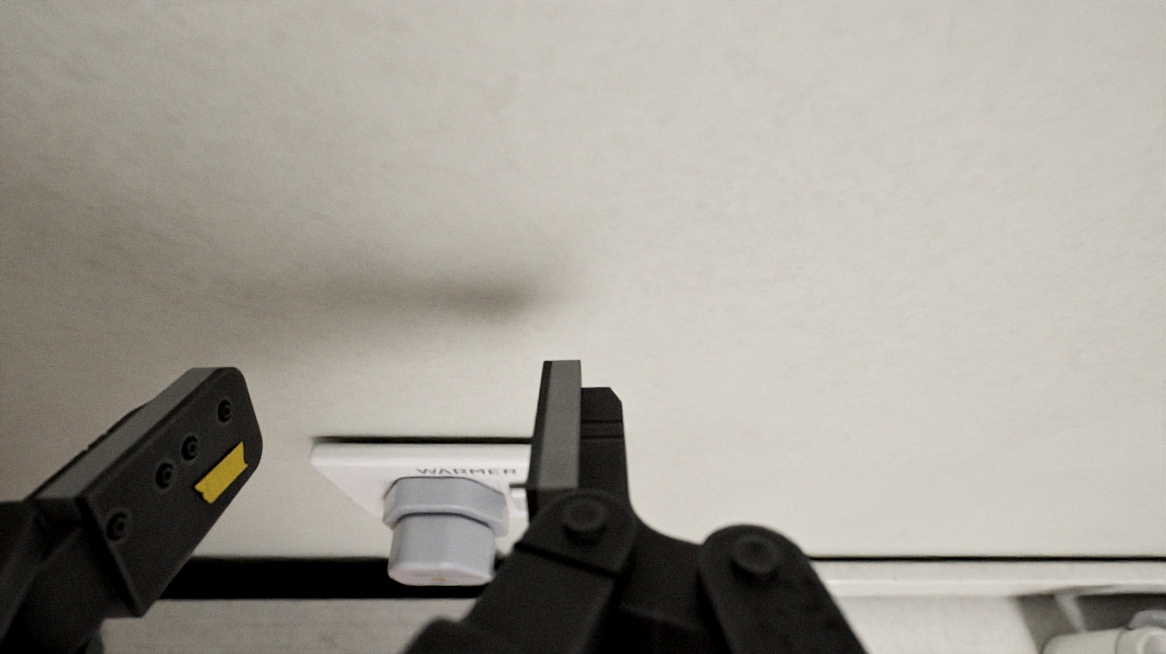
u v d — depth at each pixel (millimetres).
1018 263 141
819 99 101
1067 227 130
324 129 106
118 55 93
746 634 58
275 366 186
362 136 107
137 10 87
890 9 88
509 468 234
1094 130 107
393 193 120
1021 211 126
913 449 256
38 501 79
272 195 120
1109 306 158
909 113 104
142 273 143
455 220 127
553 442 87
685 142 109
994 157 113
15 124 105
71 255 137
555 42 92
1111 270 144
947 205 124
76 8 87
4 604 66
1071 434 241
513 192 120
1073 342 175
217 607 422
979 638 516
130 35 91
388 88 99
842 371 191
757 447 253
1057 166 115
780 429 235
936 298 154
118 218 126
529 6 87
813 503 334
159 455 92
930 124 106
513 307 157
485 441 245
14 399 207
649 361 184
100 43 92
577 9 87
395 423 227
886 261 140
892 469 280
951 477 292
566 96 100
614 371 190
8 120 104
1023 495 321
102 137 107
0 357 180
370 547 438
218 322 163
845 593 511
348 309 158
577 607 61
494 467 233
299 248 135
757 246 135
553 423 91
